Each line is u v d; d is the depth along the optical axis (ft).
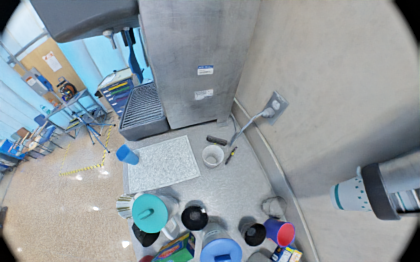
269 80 0.925
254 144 1.467
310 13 0.233
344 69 0.241
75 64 2.162
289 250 0.562
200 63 0.818
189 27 0.507
